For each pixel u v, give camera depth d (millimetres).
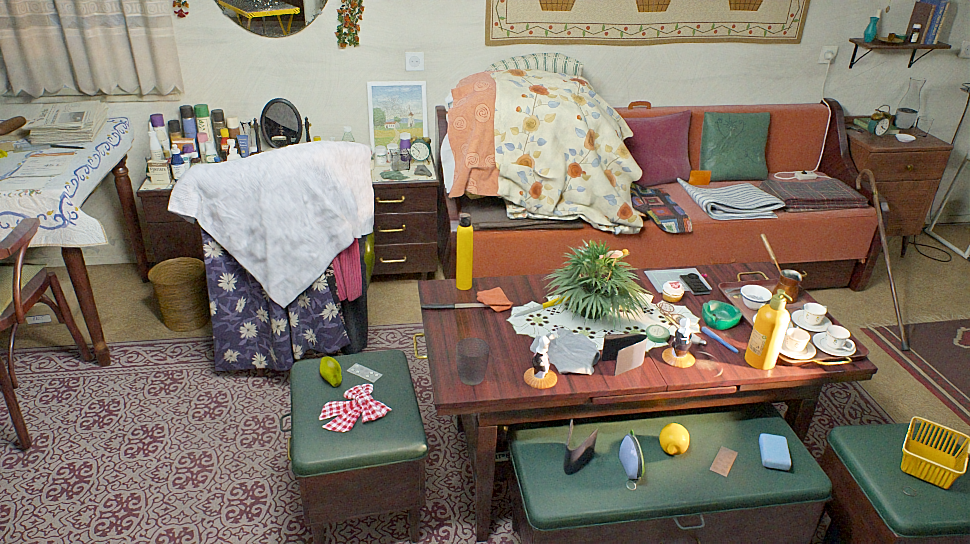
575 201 2914
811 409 2037
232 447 2435
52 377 2730
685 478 1810
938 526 1715
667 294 2194
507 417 1877
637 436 1935
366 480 1915
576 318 2112
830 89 3621
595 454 1872
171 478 2308
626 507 1731
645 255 3126
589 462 1846
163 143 3131
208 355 2874
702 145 3428
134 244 3244
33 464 2345
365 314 2746
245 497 2249
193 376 2757
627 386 1846
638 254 3117
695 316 2138
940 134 3856
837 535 2062
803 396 2007
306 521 1938
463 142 2828
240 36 3068
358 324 2771
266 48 3109
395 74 3251
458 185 2818
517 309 2146
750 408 2052
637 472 1770
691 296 2238
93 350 2883
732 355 1975
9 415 2542
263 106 3233
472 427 2309
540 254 3042
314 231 2441
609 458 1861
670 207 3163
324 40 3129
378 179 3075
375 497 1955
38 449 2403
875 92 3668
